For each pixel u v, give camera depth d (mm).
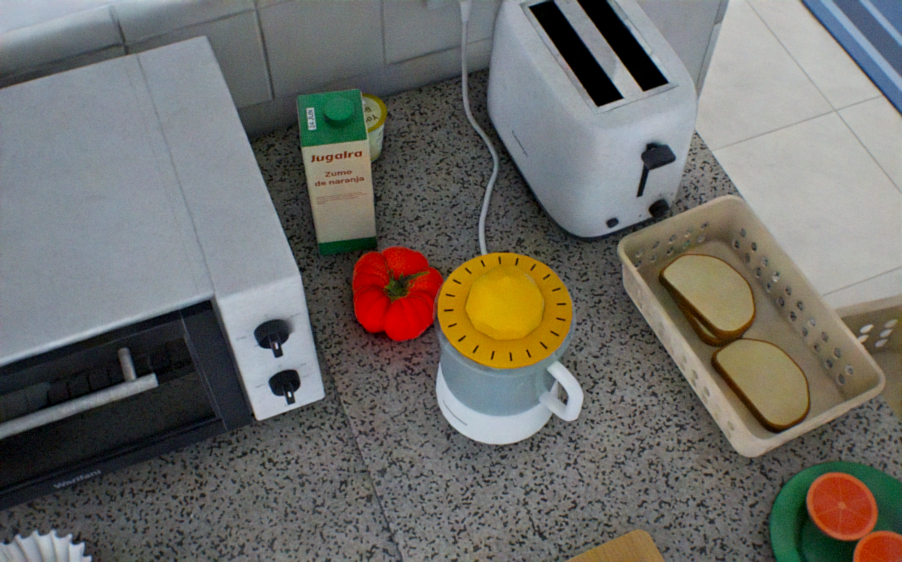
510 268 964
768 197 2446
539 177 1239
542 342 972
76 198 973
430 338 1179
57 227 955
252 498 1085
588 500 1075
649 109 1117
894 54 2694
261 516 1075
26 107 1035
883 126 2568
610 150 1115
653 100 1123
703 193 1294
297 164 1317
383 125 1279
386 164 1317
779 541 1034
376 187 1297
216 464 1106
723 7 1750
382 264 1159
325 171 1110
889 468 1096
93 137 1014
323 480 1096
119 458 1059
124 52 1160
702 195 1292
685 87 1134
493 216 1273
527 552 1045
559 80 1139
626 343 1177
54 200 972
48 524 1069
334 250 1234
